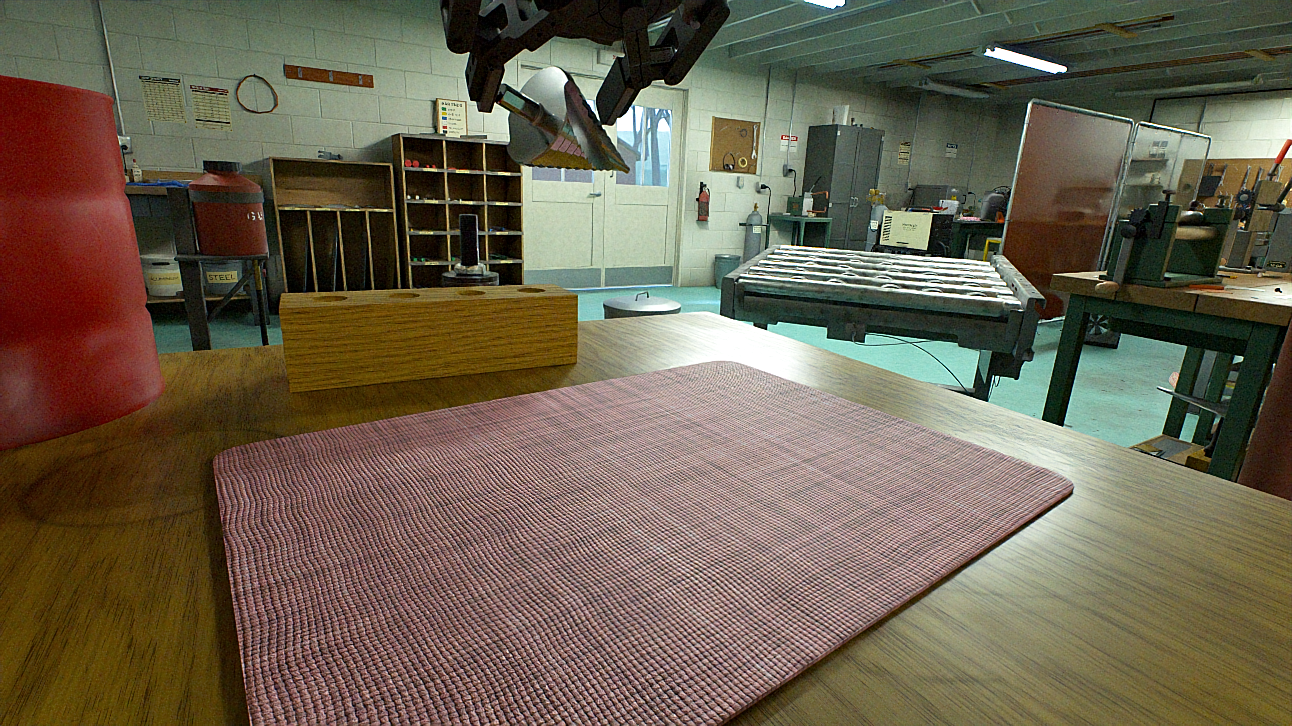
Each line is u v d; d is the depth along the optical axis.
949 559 0.194
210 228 0.924
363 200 4.859
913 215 5.363
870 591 0.176
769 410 0.320
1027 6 4.189
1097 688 0.147
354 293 0.351
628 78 0.353
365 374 0.332
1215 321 1.454
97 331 0.265
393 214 4.693
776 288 2.107
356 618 0.156
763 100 6.618
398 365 0.339
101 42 3.876
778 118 6.783
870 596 0.174
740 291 2.142
